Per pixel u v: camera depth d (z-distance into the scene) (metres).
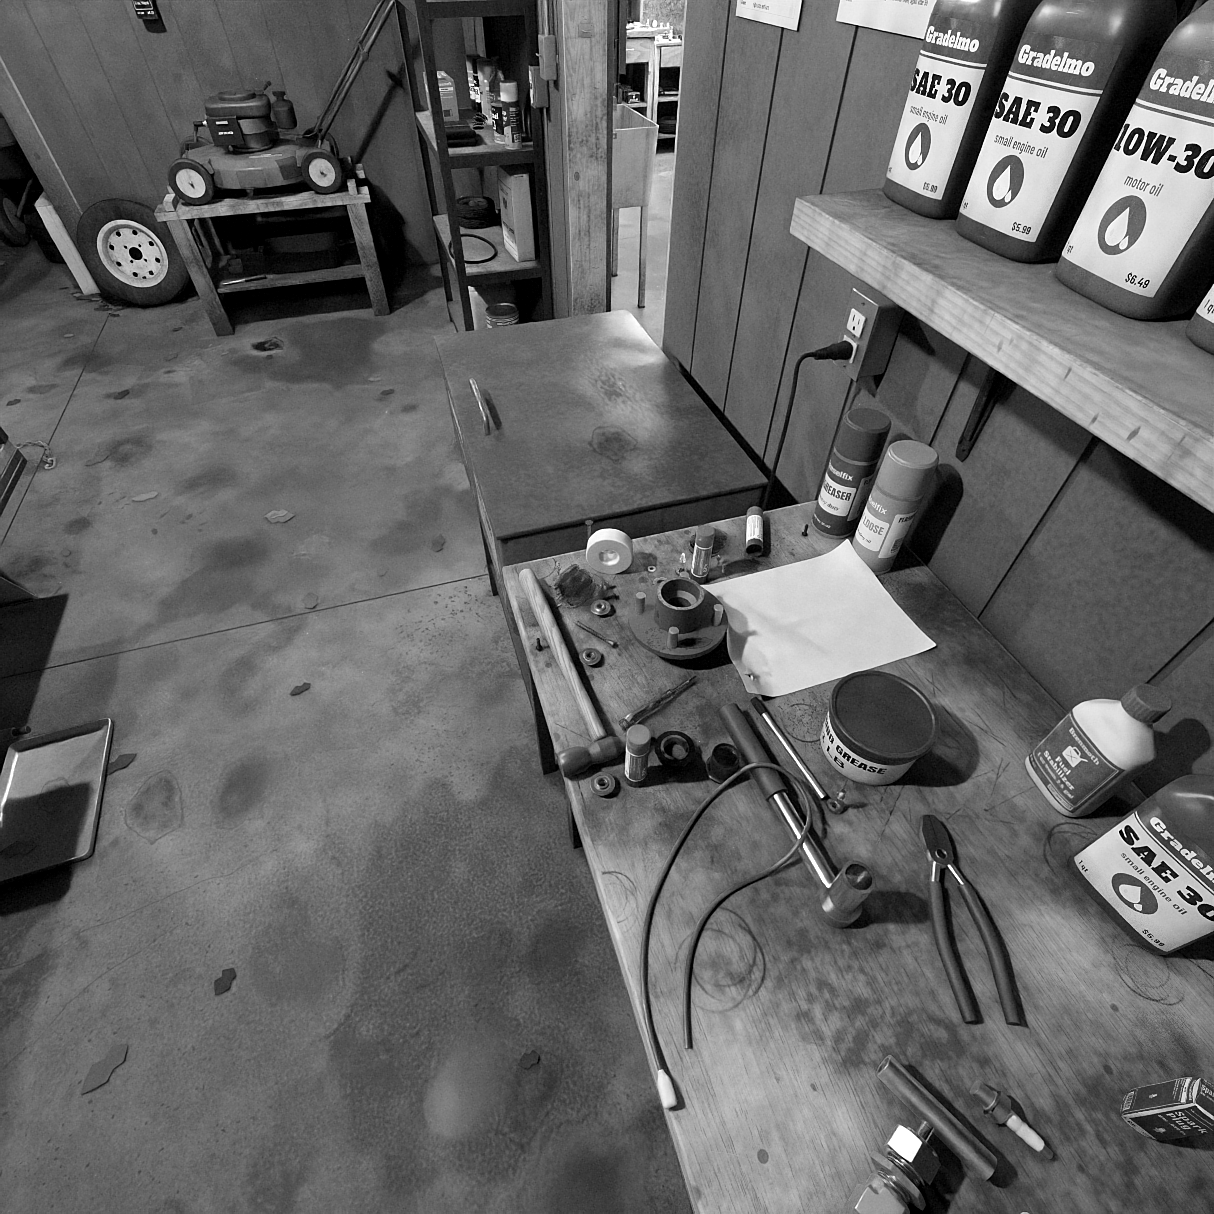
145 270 3.693
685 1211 1.157
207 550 2.353
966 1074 0.556
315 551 2.347
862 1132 0.530
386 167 3.813
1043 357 0.487
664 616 0.829
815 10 0.958
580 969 1.421
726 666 0.855
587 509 1.124
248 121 3.089
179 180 3.065
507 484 1.173
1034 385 0.500
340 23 3.332
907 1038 0.574
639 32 5.240
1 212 4.260
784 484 1.343
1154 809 0.565
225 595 2.198
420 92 3.620
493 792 1.705
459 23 3.468
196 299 3.853
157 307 3.789
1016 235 0.577
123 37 3.142
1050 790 0.715
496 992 1.391
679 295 1.626
